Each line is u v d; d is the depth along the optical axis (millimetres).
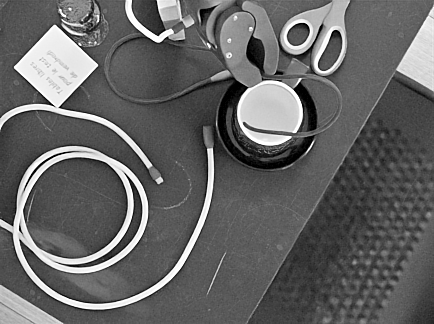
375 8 1256
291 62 1166
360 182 1513
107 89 1248
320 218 1506
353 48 1252
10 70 1250
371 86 1248
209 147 1231
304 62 1250
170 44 1253
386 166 1510
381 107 1503
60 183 1238
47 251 1231
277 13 1256
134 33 1254
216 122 1222
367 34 1253
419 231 1506
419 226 1504
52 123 1244
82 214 1234
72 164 1240
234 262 1229
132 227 1233
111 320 1223
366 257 1504
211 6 1034
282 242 1231
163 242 1231
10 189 1237
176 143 1242
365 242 1506
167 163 1240
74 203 1236
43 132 1243
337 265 1503
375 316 1490
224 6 1044
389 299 1492
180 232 1232
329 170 1239
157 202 1236
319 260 1503
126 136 1236
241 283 1227
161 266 1229
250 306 1225
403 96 1498
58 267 1220
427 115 1498
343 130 1243
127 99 1243
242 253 1230
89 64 1242
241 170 1239
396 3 1257
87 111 1245
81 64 1242
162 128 1243
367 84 1248
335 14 1241
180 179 1238
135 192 1237
